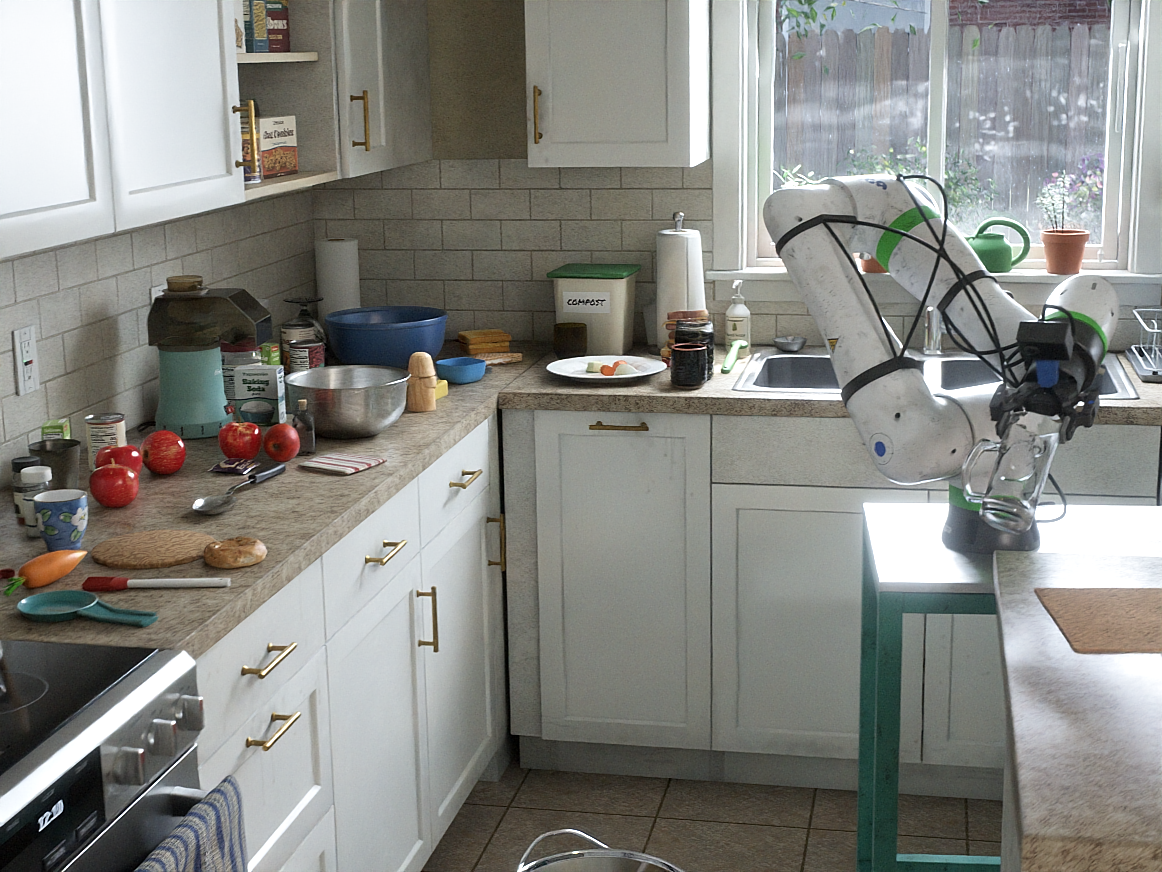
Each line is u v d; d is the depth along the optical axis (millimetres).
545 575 3826
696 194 4201
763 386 3980
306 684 2656
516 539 3841
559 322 4142
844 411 3604
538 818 3780
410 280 4395
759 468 3676
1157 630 2154
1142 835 1608
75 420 3211
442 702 3439
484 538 3703
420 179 4331
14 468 2714
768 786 3923
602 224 4263
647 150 3883
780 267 4261
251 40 3413
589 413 3725
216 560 2487
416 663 3228
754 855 3590
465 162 4299
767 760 3919
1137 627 2166
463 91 4269
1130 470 3522
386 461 3127
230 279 3899
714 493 3708
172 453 3020
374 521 2960
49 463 2816
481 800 3876
